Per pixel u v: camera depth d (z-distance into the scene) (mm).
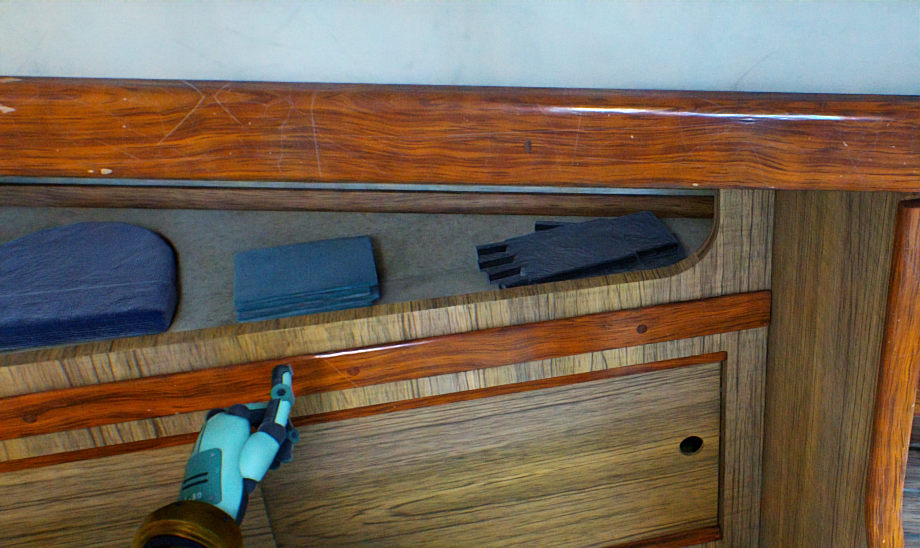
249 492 763
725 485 1143
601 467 1103
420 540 1086
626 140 667
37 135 659
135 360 884
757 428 1114
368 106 653
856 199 787
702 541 1178
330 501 1031
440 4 632
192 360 898
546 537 1131
